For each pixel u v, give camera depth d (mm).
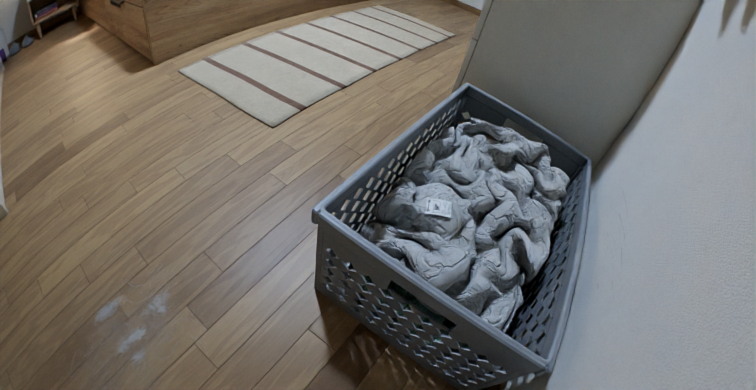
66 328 416
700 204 235
